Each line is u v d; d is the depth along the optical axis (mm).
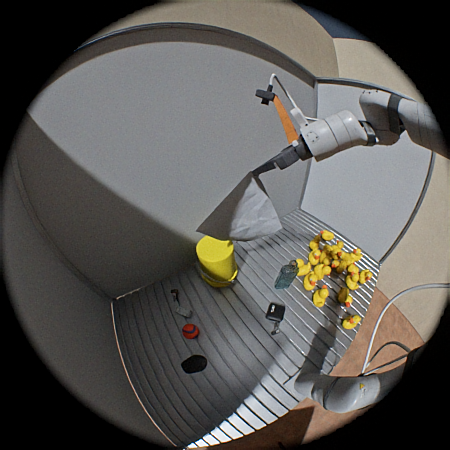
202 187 495
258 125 467
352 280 456
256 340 394
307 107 533
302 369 251
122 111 209
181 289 573
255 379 264
